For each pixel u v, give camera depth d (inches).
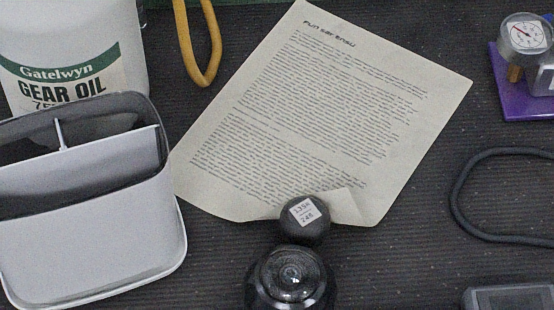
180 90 40.76
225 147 39.20
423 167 38.79
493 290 34.54
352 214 36.09
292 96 40.61
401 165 38.80
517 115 39.63
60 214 30.22
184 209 37.65
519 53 37.93
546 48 37.97
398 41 42.31
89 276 33.93
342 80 41.09
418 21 42.94
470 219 37.52
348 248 36.79
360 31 42.56
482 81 41.16
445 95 40.71
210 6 41.26
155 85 40.89
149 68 41.38
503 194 38.14
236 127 39.73
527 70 40.30
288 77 41.15
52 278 33.30
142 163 33.86
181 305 35.46
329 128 39.75
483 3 43.54
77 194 34.00
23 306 34.98
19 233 30.46
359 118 40.03
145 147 33.18
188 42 36.65
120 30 35.10
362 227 37.28
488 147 39.34
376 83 41.00
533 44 38.26
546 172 38.71
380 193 38.08
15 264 32.01
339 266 36.37
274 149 39.17
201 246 36.78
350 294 35.76
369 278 36.12
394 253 36.69
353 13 43.16
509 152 38.92
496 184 38.39
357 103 40.44
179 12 35.43
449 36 42.48
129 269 34.55
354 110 40.25
